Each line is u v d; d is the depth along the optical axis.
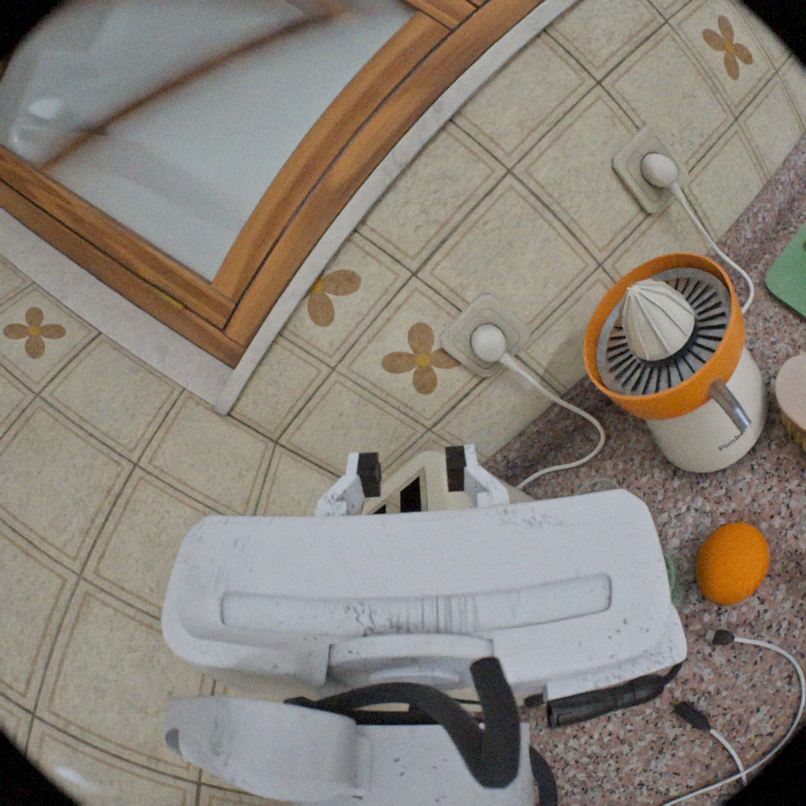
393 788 0.062
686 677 0.221
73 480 0.305
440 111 0.310
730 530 0.249
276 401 0.512
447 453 0.195
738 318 0.220
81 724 0.157
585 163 0.342
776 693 0.137
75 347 0.395
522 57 0.279
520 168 0.351
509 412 0.526
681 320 0.258
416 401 0.514
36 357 0.340
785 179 0.287
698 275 0.279
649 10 0.216
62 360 0.370
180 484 0.402
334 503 0.176
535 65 0.283
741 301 0.360
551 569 0.129
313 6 0.310
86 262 0.468
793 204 0.304
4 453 0.253
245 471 0.481
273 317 0.432
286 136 0.417
